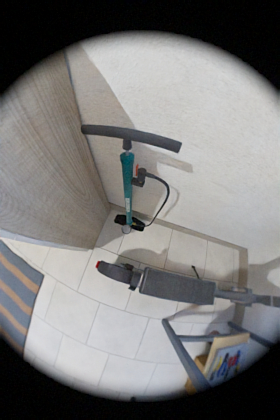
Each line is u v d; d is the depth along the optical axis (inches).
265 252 18.51
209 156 8.43
